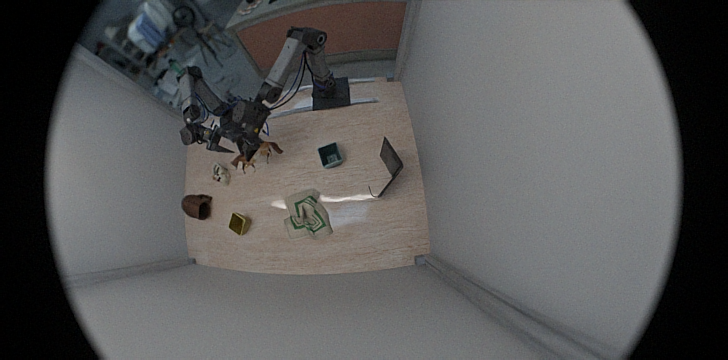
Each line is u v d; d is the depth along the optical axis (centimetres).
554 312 12.7
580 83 9.2
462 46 32.3
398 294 48.8
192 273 57.2
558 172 16.0
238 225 77.3
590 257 9.3
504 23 17.5
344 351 24.4
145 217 48.1
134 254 35.7
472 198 42.2
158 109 56.7
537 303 16.9
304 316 38.3
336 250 77.9
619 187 6.2
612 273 5.5
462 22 28.3
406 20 51.2
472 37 27.5
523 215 24.1
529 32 13.7
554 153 16.4
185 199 69.1
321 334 30.4
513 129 24.7
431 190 72.4
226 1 152.5
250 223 79.6
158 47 149.5
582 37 6.1
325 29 128.1
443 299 39.7
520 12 13.1
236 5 170.3
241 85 179.6
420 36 52.7
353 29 132.8
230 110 81.3
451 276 46.9
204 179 83.3
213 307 33.8
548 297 15.0
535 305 17.2
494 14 18.4
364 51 164.4
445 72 44.4
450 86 44.0
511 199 27.4
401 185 82.5
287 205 80.9
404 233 79.0
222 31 209.3
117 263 24.3
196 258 75.2
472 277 40.8
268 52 138.7
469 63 32.3
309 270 76.2
